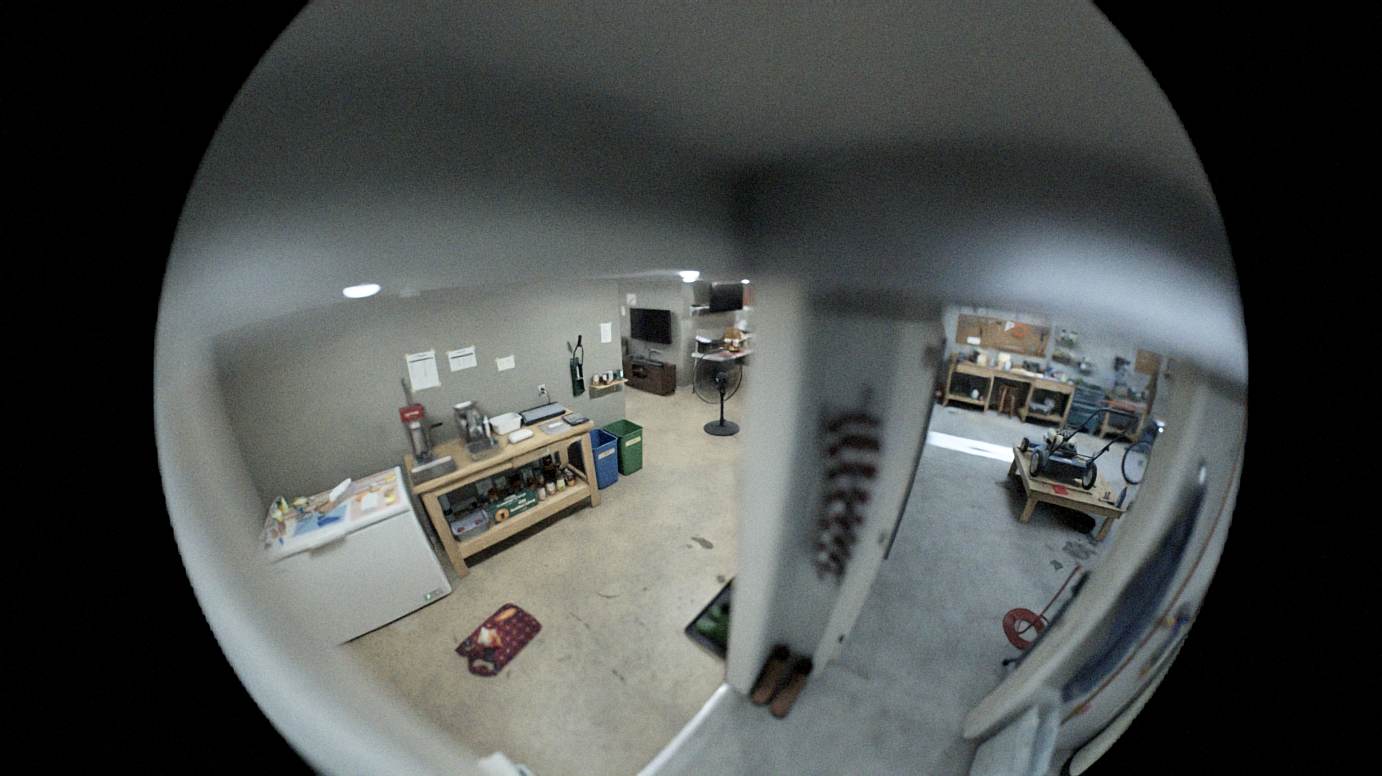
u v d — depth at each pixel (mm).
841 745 1044
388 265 179
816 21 150
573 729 1143
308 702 93
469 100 195
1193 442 305
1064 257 243
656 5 141
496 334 2521
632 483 3402
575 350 3046
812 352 943
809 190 423
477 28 128
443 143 193
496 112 217
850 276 422
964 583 1888
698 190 443
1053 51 84
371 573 1370
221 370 824
